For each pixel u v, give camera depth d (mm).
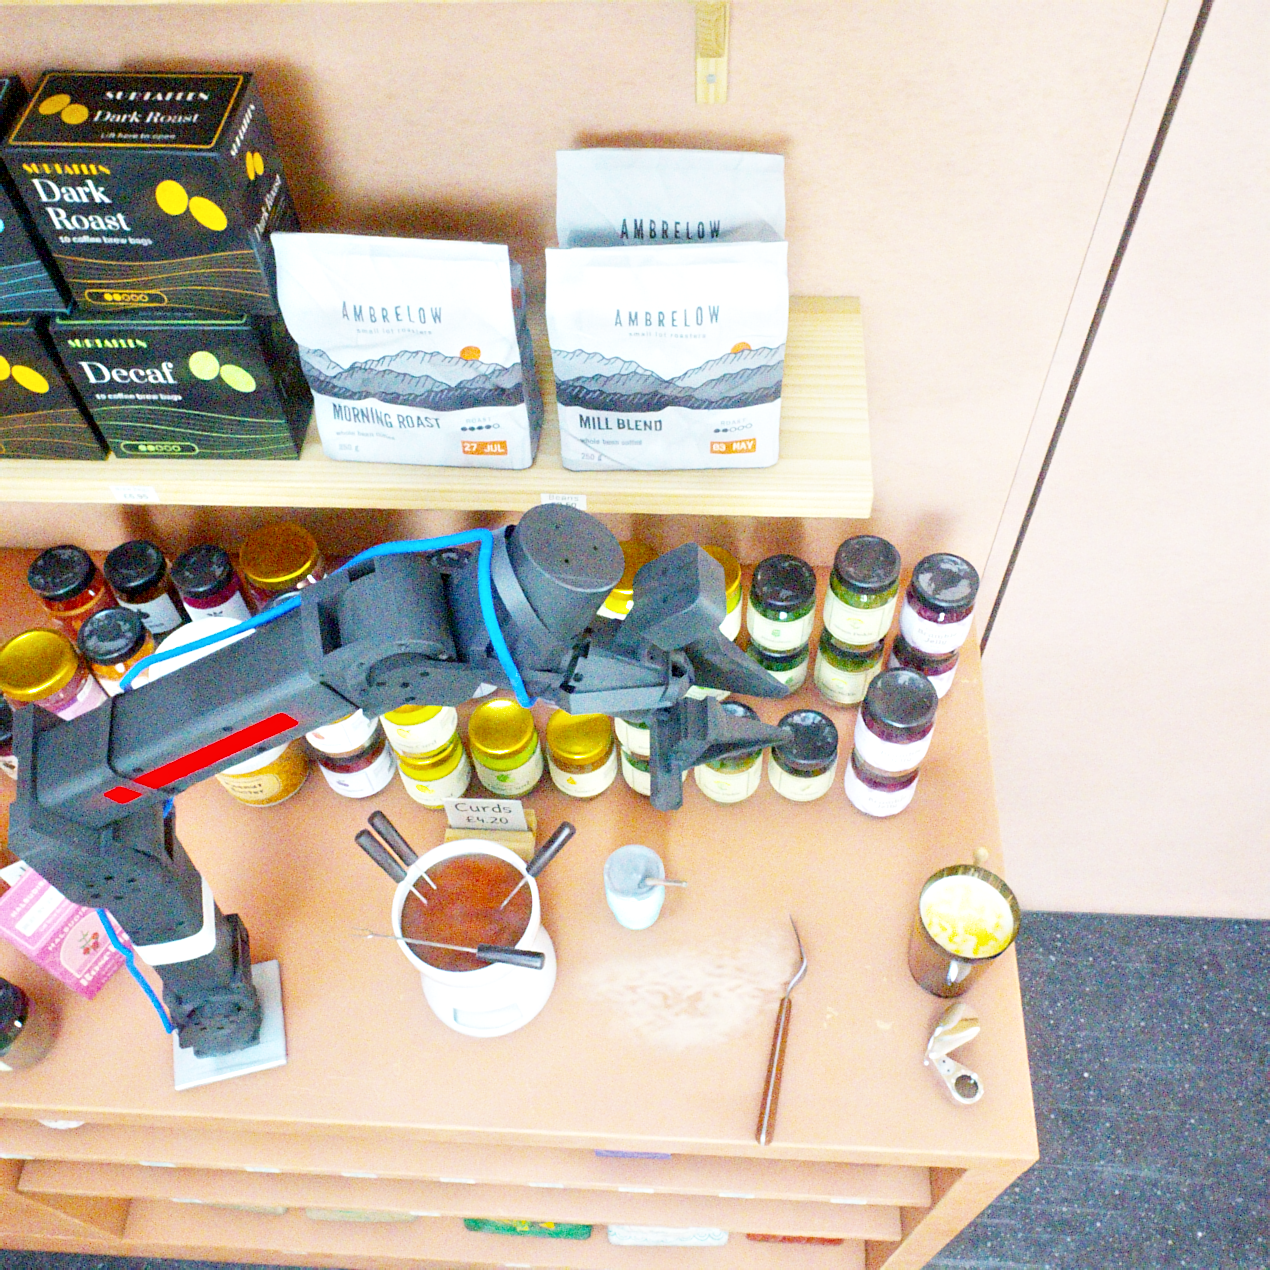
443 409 907
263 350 883
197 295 853
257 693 680
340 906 1158
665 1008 1093
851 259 1022
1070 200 964
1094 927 2098
